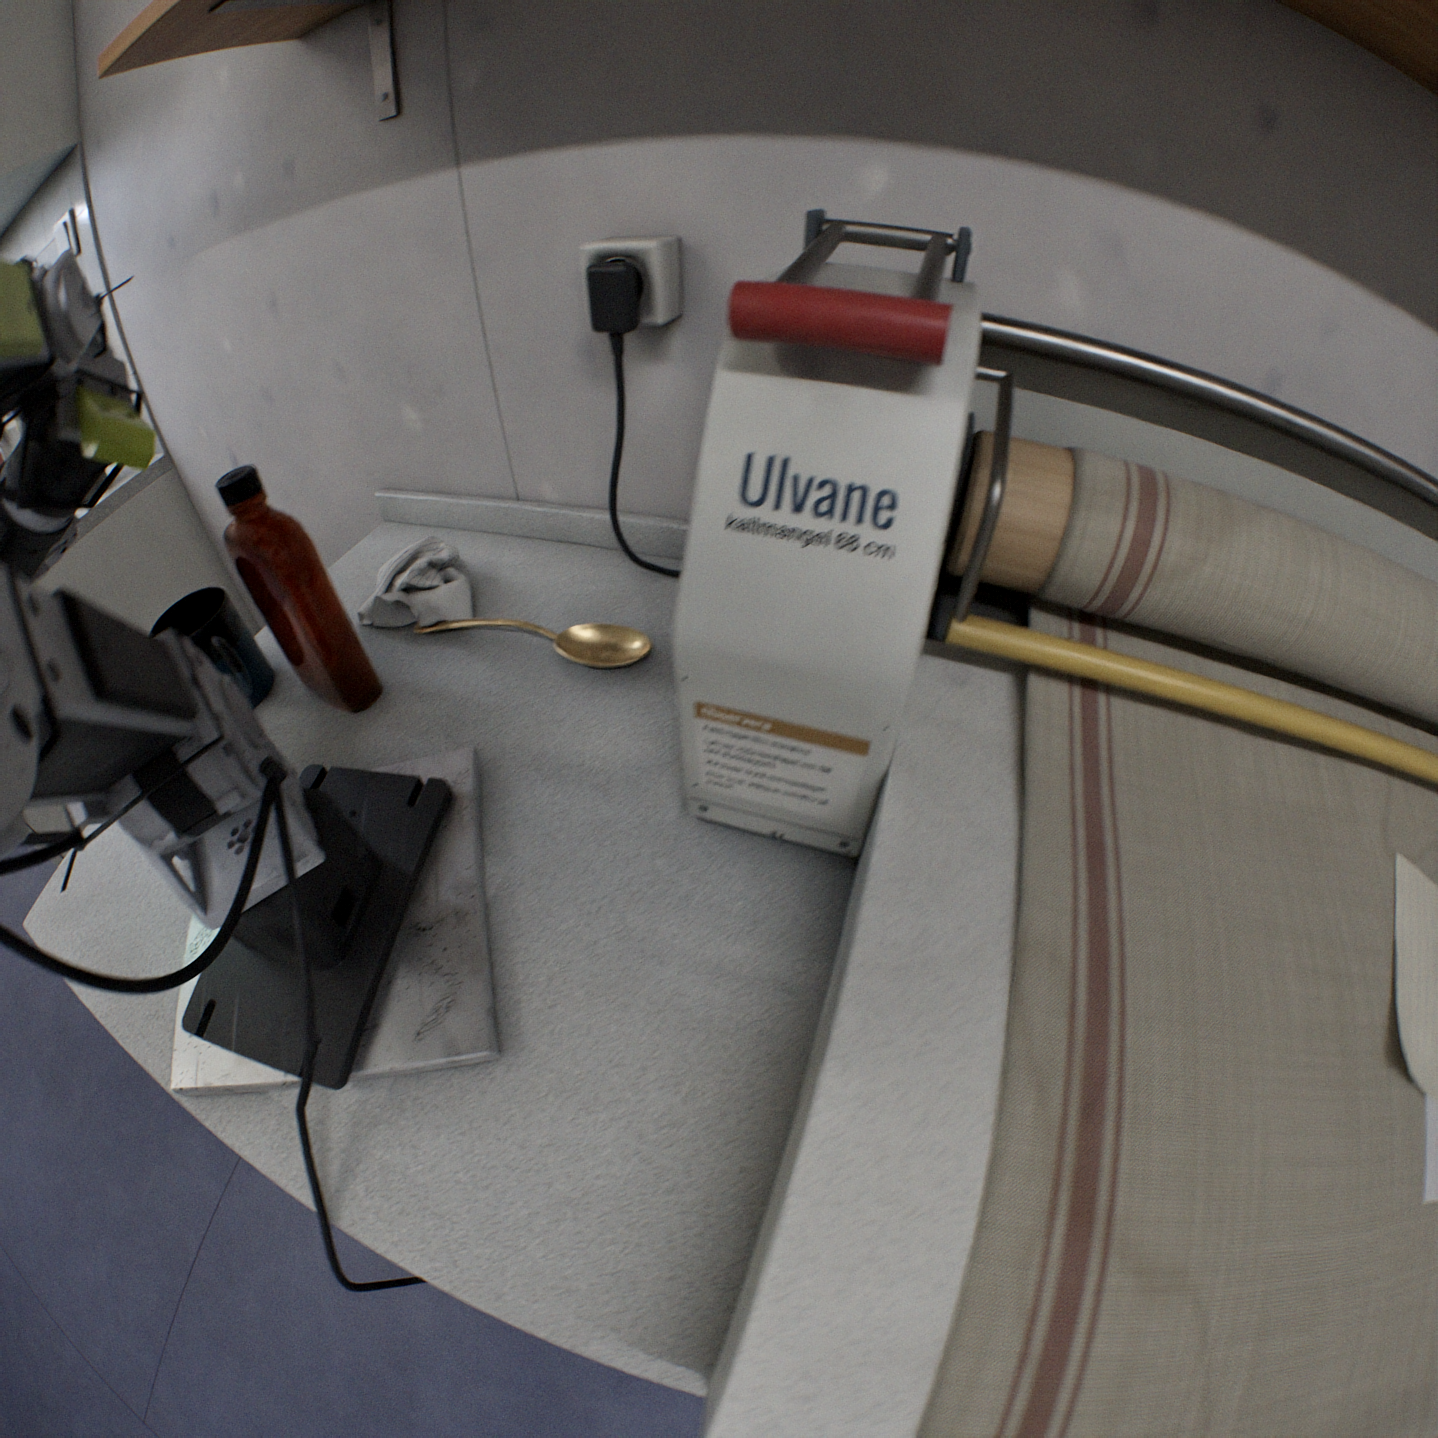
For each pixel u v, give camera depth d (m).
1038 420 0.380
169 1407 0.388
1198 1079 0.201
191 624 0.446
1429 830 0.270
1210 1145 0.182
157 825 0.211
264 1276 0.668
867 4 0.233
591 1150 0.276
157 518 0.731
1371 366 0.279
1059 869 0.269
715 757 0.344
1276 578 0.271
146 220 0.406
